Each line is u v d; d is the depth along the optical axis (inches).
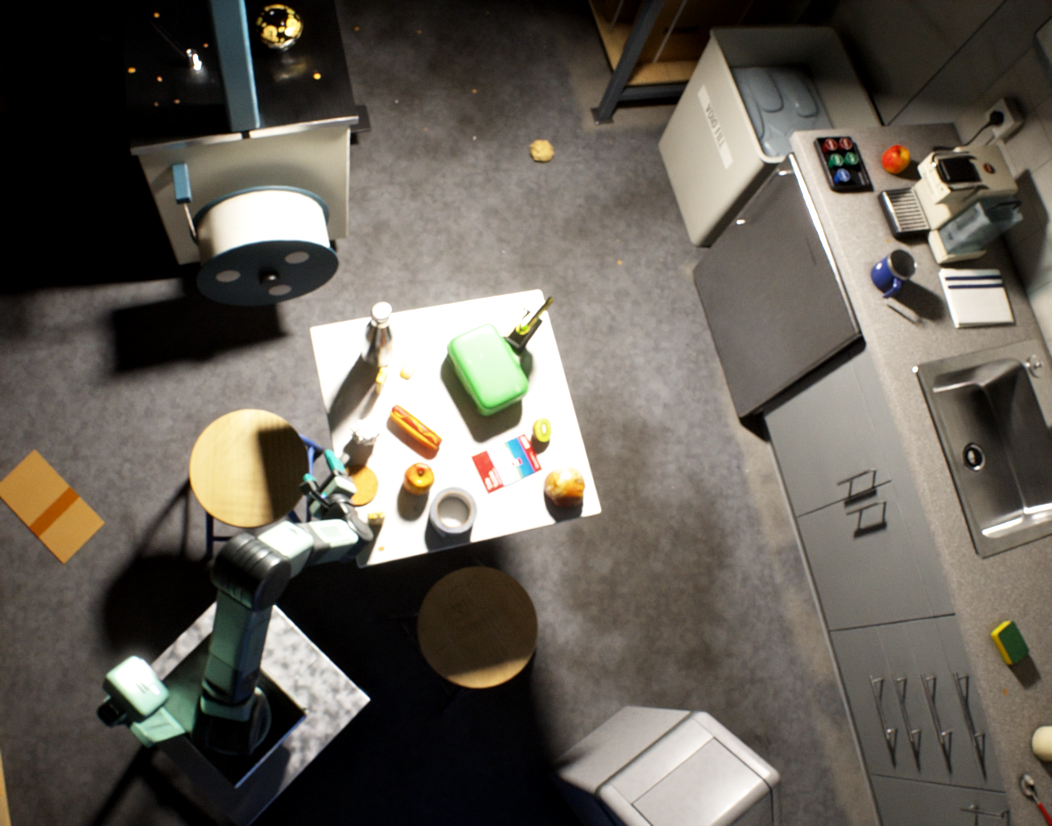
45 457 102.11
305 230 94.79
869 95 115.08
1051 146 87.27
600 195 128.93
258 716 59.34
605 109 130.03
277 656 76.01
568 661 108.37
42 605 97.16
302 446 90.89
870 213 93.50
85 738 93.97
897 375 88.03
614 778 81.54
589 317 122.69
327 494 68.23
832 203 92.73
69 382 105.34
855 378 95.79
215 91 86.40
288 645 76.49
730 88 108.52
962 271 93.28
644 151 132.94
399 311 117.21
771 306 107.16
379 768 100.09
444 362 85.48
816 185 93.05
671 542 115.63
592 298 123.65
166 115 84.52
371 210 120.69
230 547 52.36
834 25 118.57
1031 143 89.84
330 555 61.28
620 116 134.00
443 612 88.96
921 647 91.88
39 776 91.56
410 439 82.59
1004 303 93.45
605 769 86.45
